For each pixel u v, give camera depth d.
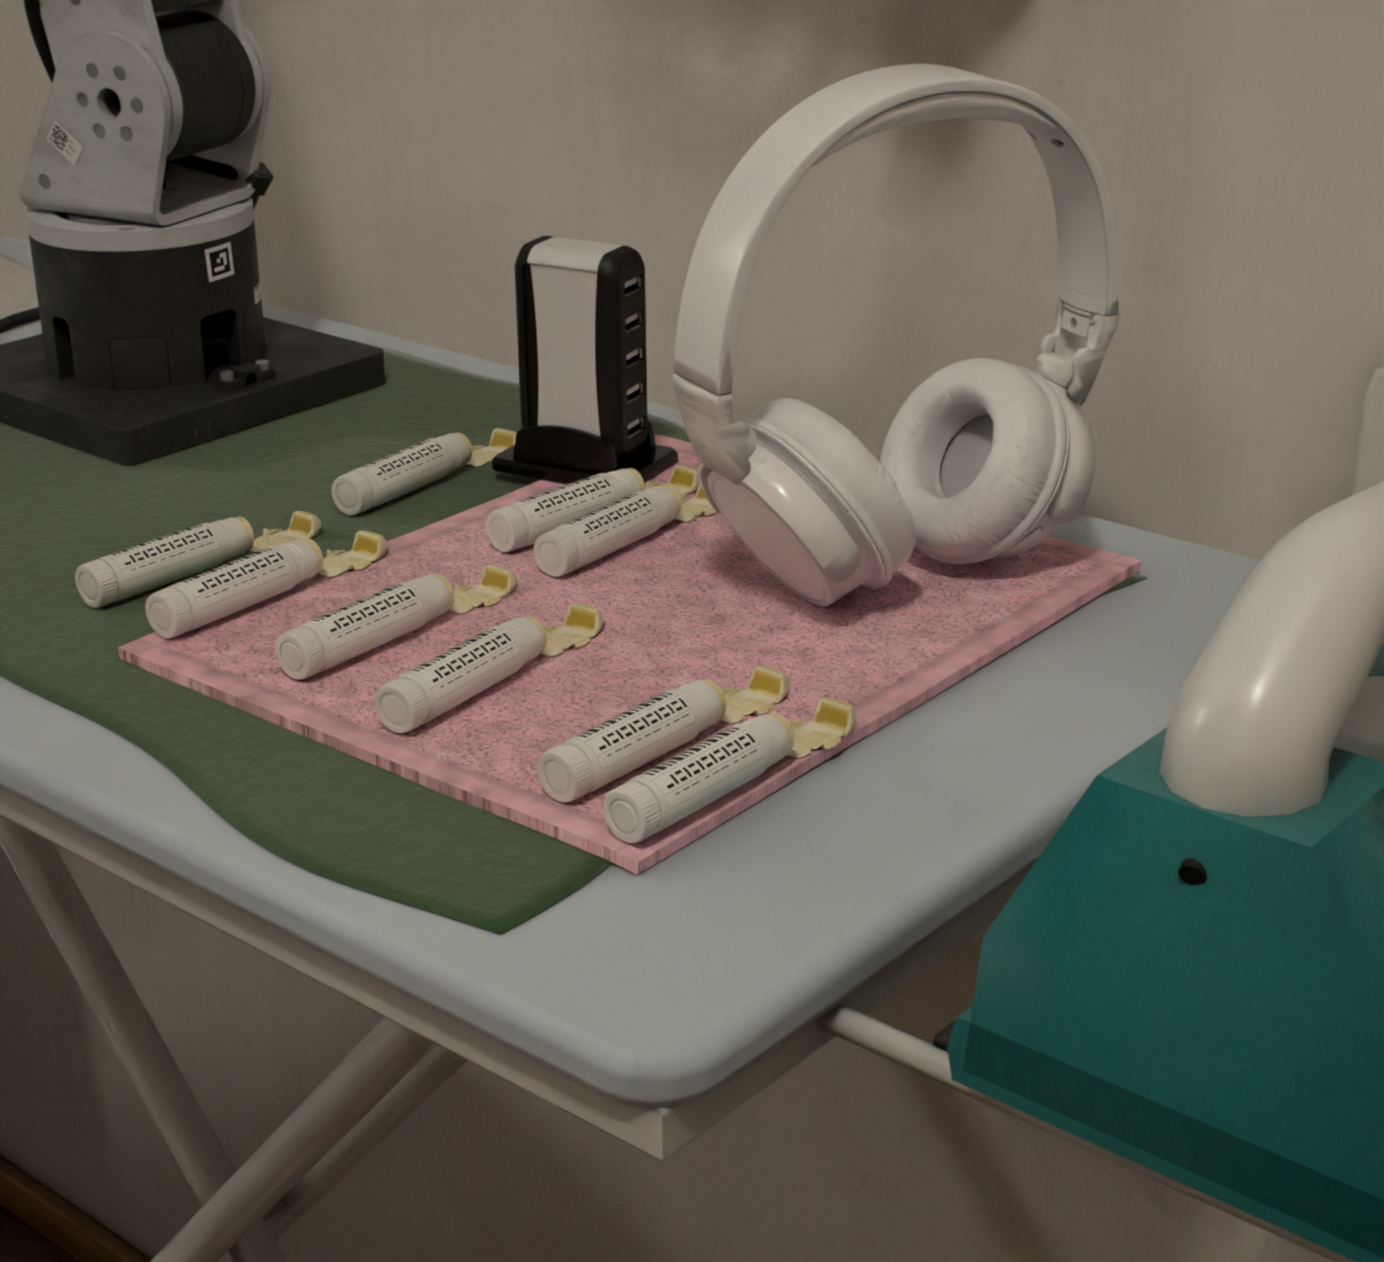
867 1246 1.172
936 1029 1.086
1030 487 0.742
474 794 0.631
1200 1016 0.468
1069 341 0.784
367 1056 0.858
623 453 0.857
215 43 0.911
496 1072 0.564
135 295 0.920
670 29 0.989
